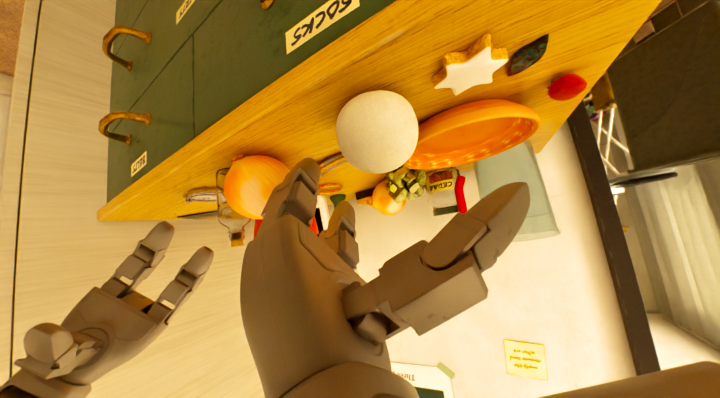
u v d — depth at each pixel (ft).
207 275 2.128
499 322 1.643
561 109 0.858
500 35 0.449
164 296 0.839
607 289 1.364
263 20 0.683
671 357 1.181
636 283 1.246
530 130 0.808
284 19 0.633
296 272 0.292
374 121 0.515
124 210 1.294
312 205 0.507
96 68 1.695
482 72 0.512
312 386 0.195
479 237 0.284
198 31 0.907
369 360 0.266
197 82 0.880
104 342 0.715
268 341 0.253
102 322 0.729
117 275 0.829
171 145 0.971
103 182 1.624
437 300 0.273
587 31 0.467
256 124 0.640
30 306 1.247
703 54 1.172
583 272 1.426
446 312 0.293
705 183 1.153
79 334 0.640
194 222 2.122
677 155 1.209
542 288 1.528
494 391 1.631
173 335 1.806
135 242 1.721
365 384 0.197
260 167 0.765
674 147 1.216
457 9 0.378
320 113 0.642
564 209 1.491
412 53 0.467
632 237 1.287
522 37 0.462
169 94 1.017
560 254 1.490
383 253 2.126
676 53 1.223
